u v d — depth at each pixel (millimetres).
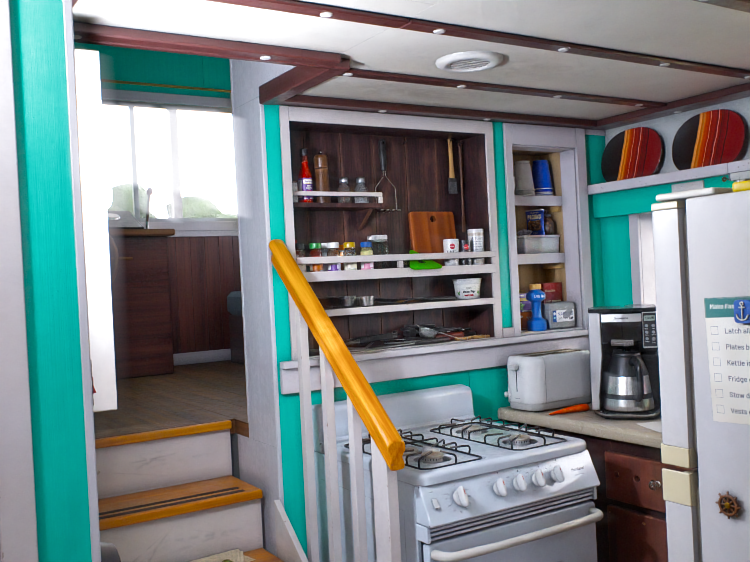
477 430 2471
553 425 2750
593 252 3279
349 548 2373
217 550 2512
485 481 2156
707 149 2907
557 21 1906
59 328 1324
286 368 2503
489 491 2148
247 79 2586
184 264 4846
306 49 2032
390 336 2827
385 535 2036
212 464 2752
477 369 2949
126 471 2599
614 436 2527
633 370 2653
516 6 1783
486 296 3020
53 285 1321
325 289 2785
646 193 3057
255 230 2587
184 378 4110
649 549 2459
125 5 1654
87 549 1340
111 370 1651
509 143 3037
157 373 4322
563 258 3293
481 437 2500
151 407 3166
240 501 2533
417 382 2807
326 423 2277
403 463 2013
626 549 2535
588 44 2117
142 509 2408
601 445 2629
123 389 3780
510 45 2090
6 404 1268
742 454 1152
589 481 2324
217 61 4984
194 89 4849
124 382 4065
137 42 1826
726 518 1179
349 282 2835
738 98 2801
